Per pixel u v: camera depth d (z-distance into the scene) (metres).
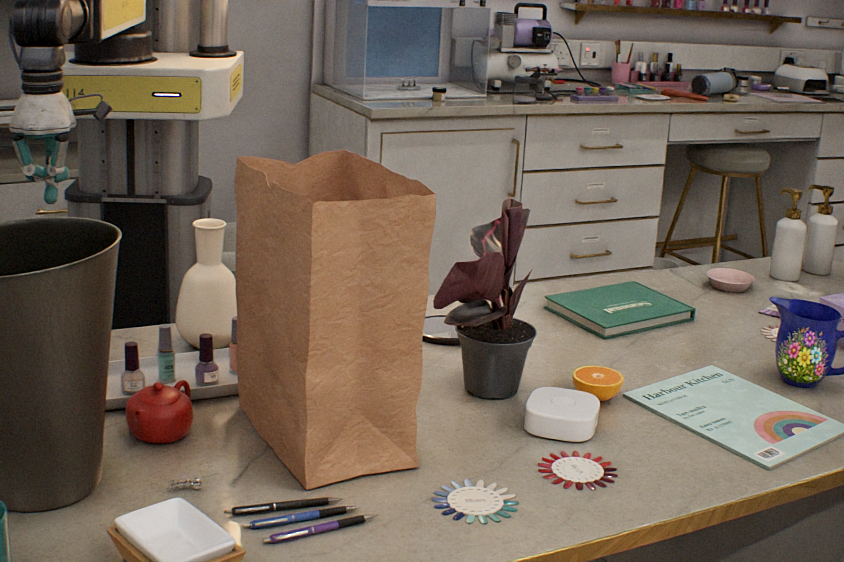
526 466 1.347
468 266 1.430
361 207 1.211
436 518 1.214
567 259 3.683
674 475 1.337
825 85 4.327
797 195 2.120
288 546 1.137
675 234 4.536
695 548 2.035
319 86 3.557
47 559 1.067
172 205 2.062
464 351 1.533
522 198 3.527
